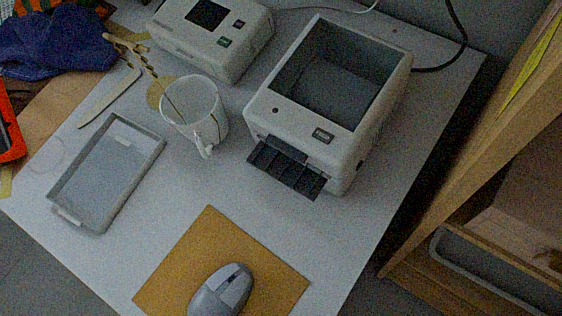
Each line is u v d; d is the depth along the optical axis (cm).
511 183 39.5
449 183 44.2
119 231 60.2
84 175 63.8
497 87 57.0
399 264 112.9
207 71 67.7
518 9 55.1
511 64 55.3
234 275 52.3
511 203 38.8
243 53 64.7
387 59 53.5
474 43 64.9
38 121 70.4
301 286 53.2
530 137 25.2
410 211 128.1
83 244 60.1
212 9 66.5
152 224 59.9
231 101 66.5
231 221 58.1
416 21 68.4
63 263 59.4
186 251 57.2
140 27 75.9
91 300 131.0
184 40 64.8
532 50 36.7
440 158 104.6
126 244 59.2
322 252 54.8
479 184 34.4
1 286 137.1
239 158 62.2
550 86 20.9
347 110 53.6
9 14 81.7
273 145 49.3
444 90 61.9
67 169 63.3
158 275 56.4
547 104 22.0
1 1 83.6
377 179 57.8
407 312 116.8
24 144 67.0
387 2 68.7
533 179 39.4
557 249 38.3
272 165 53.8
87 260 59.1
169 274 56.3
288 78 55.6
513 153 27.7
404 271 112.0
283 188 59.3
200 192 60.8
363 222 55.7
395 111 60.1
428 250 81.3
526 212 38.3
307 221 56.8
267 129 49.4
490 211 39.9
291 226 56.9
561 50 20.9
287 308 52.4
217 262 56.0
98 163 64.4
